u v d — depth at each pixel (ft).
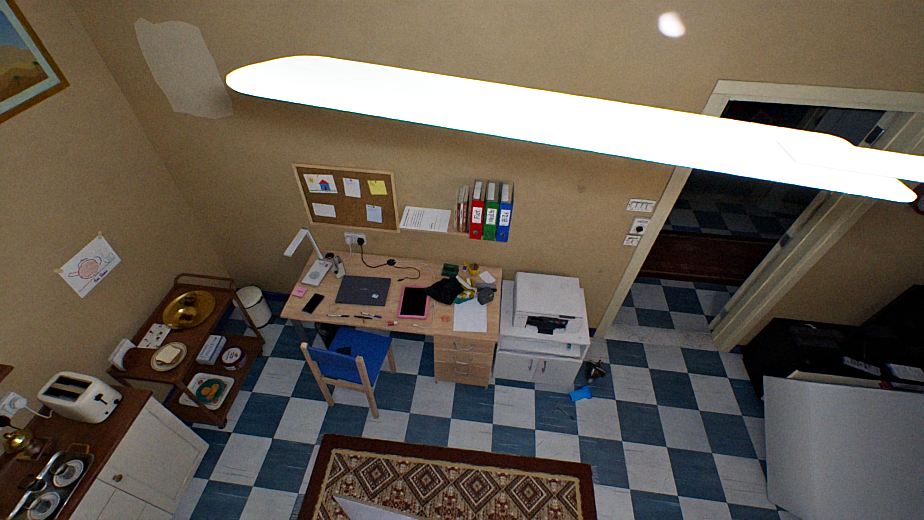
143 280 8.437
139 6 6.382
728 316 10.509
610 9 5.607
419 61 6.442
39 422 6.576
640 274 12.725
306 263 10.468
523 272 9.186
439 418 9.530
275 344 10.843
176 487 7.949
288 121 7.527
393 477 8.638
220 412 9.146
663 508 8.313
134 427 6.763
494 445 9.126
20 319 6.236
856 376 8.574
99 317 7.538
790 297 9.135
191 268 9.796
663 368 10.502
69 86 6.602
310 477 8.613
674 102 6.395
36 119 6.177
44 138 6.313
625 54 5.990
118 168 7.615
